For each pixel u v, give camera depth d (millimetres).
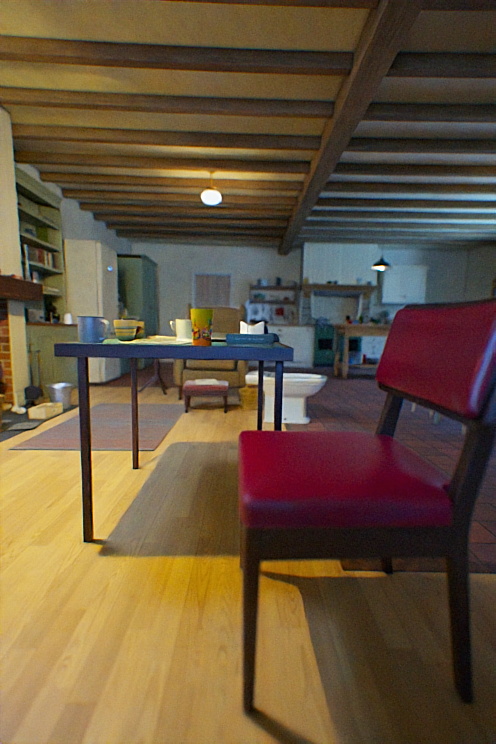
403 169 4042
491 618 1018
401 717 754
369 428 2946
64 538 1344
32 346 3622
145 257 6724
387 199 5073
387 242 7154
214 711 755
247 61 2452
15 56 2456
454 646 789
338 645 914
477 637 954
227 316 4472
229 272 8039
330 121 3088
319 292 7729
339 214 5569
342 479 756
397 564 1228
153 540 1338
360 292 7745
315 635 942
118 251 7163
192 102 2946
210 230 6559
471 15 2187
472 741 718
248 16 2202
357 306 8056
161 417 3141
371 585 1129
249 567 707
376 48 2179
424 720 751
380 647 913
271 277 8081
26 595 1064
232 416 3249
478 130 3373
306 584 1125
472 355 716
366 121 3239
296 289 7859
